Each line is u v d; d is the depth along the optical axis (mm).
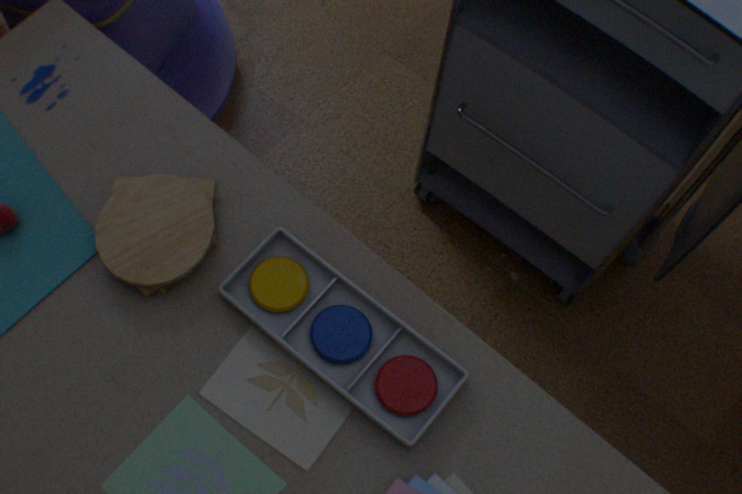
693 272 1513
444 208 1543
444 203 1548
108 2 1172
